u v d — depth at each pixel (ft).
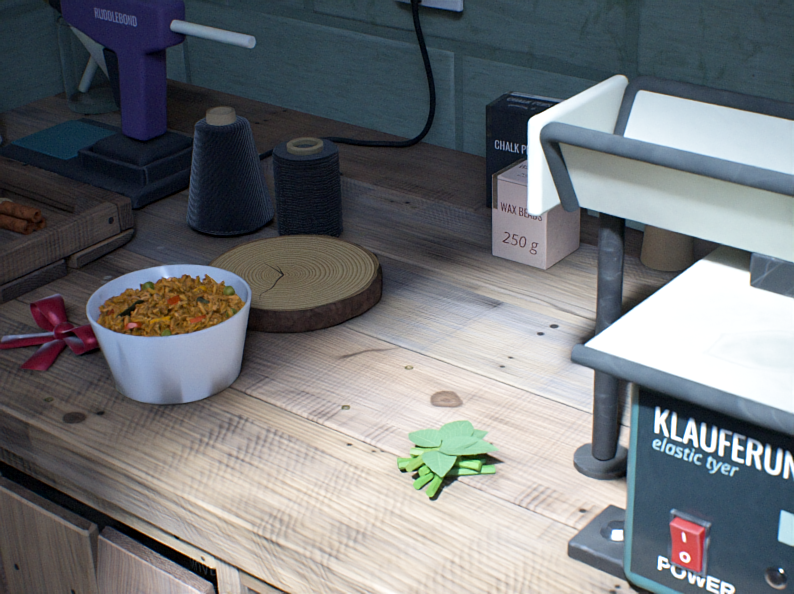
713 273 2.713
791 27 4.014
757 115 2.752
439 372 3.510
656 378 2.369
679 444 2.469
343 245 4.030
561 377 3.470
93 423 3.348
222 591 3.237
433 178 4.629
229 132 4.137
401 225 4.305
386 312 3.803
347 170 4.714
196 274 3.626
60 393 3.477
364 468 3.145
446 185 4.573
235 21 5.388
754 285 2.647
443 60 4.831
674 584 2.595
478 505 3.008
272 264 3.933
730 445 2.401
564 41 4.504
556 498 3.021
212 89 5.503
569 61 4.520
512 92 4.347
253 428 3.306
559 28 4.498
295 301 3.729
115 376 3.431
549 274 3.976
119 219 4.172
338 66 5.143
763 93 4.143
